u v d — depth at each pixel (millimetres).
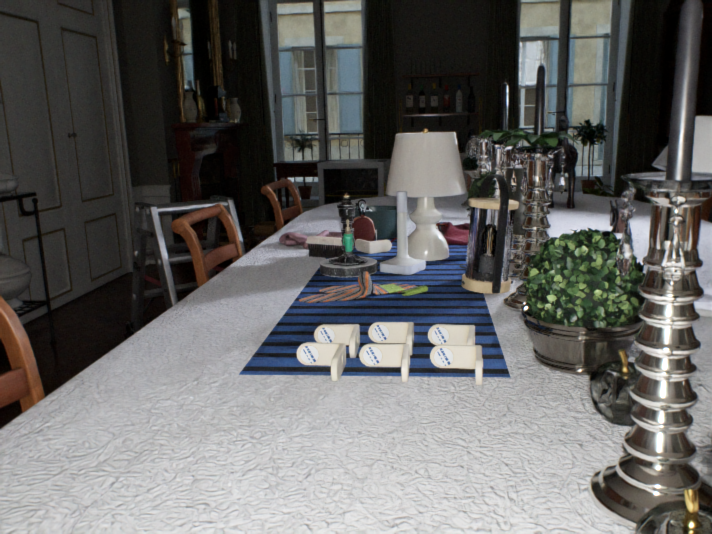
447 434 825
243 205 7494
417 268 1713
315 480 727
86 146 4736
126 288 4844
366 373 1031
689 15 569
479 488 703
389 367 1054
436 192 1766
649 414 638
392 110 7089
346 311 1377
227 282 1655
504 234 1449
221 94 6305
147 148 5522
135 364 1094
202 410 915
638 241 2062
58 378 3112
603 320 977
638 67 6813
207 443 819
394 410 898
